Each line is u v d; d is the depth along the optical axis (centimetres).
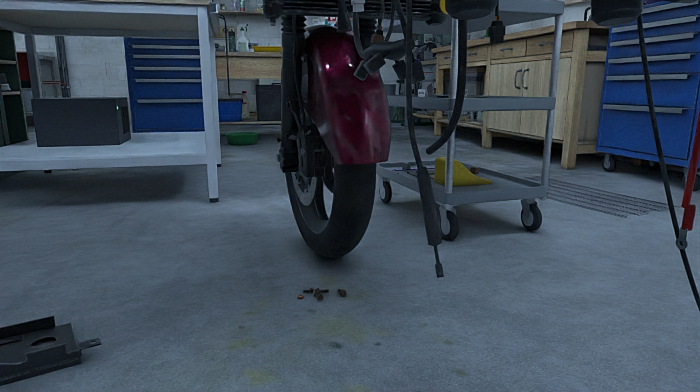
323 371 90.5
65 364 91.4
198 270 140.1
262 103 480.8
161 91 405.4
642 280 132.8
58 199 228.2
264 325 107.9
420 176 47.2
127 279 133.6
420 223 188.1
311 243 148.3
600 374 89.5
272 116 485.6
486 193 164.9
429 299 121.0
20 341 98.3
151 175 289.7
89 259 149.1
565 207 212.8
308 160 129.1
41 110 231.8
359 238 131.7
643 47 61.7
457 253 154.3
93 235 173.1
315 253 154.3
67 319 110.7
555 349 98.0
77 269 140.9
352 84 115.8
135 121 407.6
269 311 114.6
